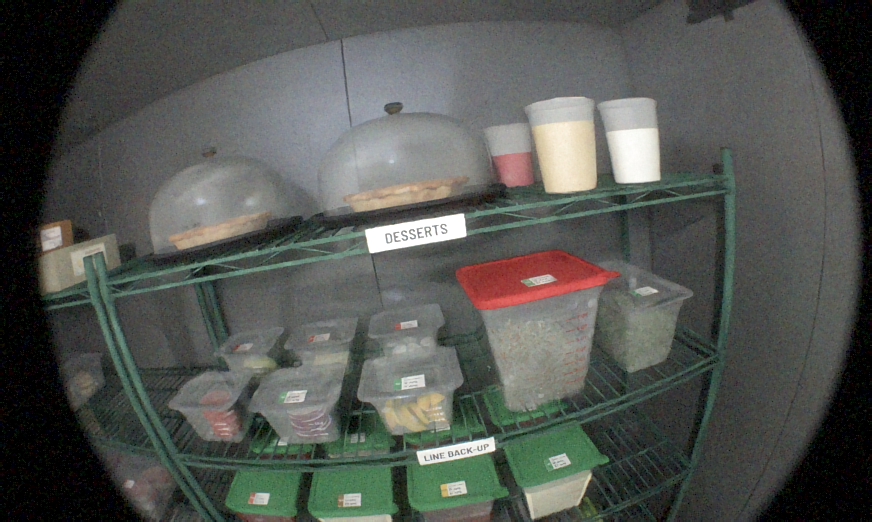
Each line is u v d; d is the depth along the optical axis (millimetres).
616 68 974
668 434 1011
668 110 857
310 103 888
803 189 456
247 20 597
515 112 961
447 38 904
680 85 775
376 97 910
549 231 1027
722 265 755
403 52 897
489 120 956
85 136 733
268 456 822
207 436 999
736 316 708
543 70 950
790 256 516
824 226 410
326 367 859
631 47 930
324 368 855
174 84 760
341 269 971
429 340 909
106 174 807
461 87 933
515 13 860
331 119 904
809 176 432
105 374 823
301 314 976
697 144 775
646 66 892
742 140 611
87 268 430
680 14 667
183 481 532
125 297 883
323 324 989
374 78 900
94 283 441
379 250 496
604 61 966
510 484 1175
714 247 780
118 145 801
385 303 1001
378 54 889
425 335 1030
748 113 568
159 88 734
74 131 640
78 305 847
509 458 724
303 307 974
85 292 848
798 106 415
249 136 878
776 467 478
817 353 424
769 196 561
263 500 609
